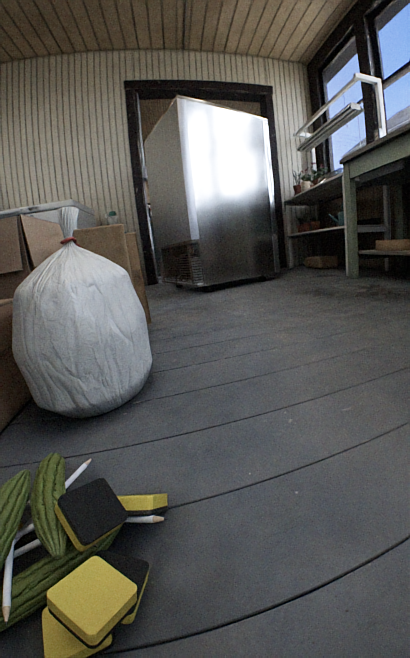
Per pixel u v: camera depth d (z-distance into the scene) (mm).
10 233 575
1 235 566
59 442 367
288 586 178
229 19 1936
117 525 195
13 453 332
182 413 448
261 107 2828
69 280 381
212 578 187
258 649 132
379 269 2288
